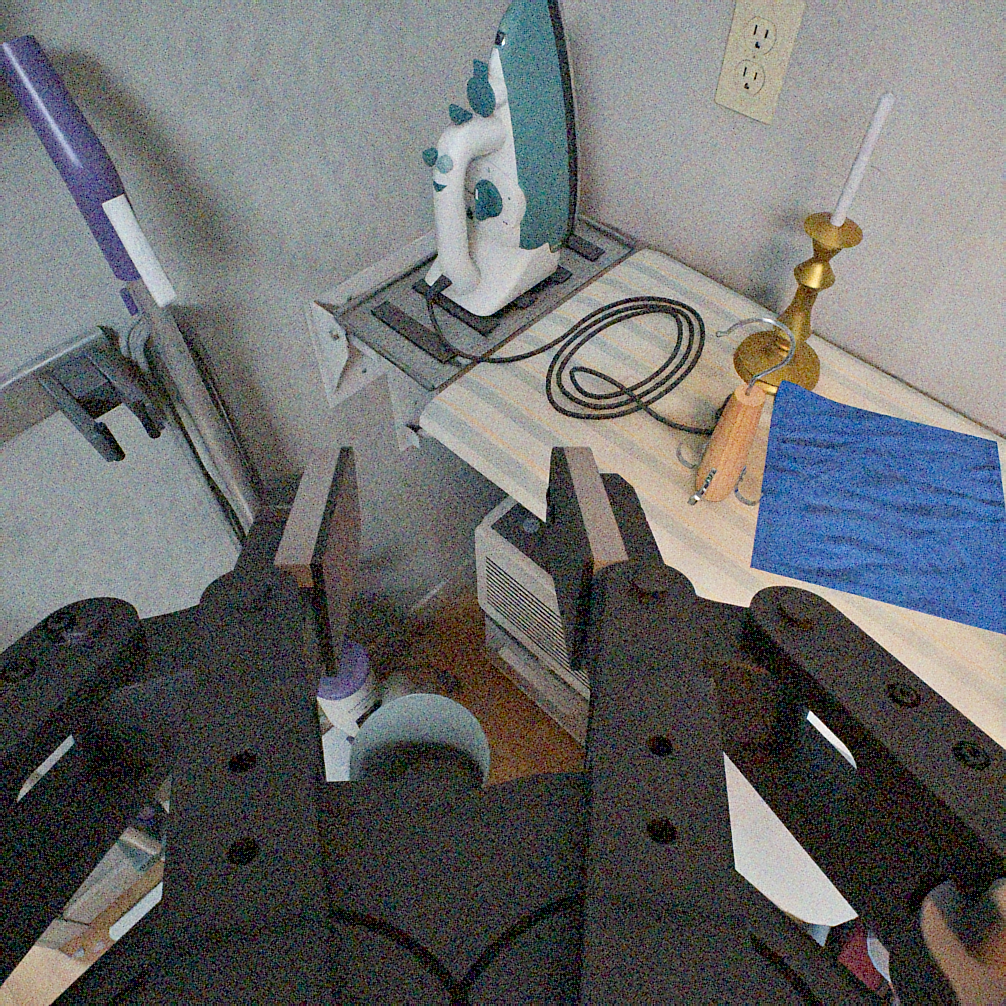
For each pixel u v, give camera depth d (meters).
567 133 0.684
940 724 0.077
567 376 0.711
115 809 0.085
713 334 0.755
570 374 0.696
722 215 0.837
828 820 0.088
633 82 0.812
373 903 0.059
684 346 0.742
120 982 0.053
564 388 0.689
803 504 0.625
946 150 0.634
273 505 0.116
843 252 0.761
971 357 0.731
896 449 0.666
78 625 0.082
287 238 0.723
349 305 0.767
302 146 0.675
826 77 0.668
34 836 0.081
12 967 0.073
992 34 0.560
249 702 0.069
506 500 1.117
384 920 0.058
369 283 0.842
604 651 0.085
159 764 0.092
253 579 0.090
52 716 0.073
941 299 0.718
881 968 1.001
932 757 0.073
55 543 0.720
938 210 0.669
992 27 0.558
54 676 0.077
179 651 0.088
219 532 0.899
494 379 0.706
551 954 0.057
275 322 0.774
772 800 0.094
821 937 1.032
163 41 0.533
